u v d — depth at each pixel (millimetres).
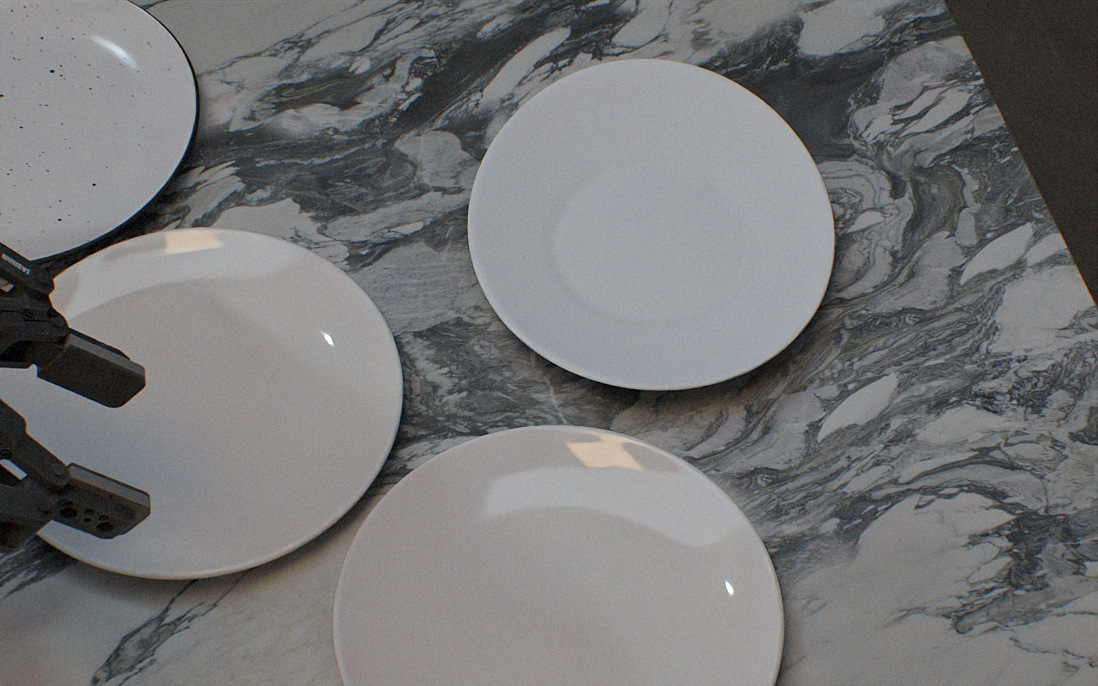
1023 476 1034
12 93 1145
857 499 1024
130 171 1116
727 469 1032
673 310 1076
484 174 1103
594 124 1133
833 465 1035
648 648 969
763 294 1077
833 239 1084
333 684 963
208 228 1082
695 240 1099
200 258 1080
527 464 1016
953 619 989
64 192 1109
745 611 974
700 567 991
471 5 1201
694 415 1049
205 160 1133
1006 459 1039
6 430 759
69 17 1173
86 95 1146
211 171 1129
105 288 1069
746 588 980
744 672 956
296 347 1057
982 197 1132
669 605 981
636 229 1101
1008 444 1044
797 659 975
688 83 1139
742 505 1021
